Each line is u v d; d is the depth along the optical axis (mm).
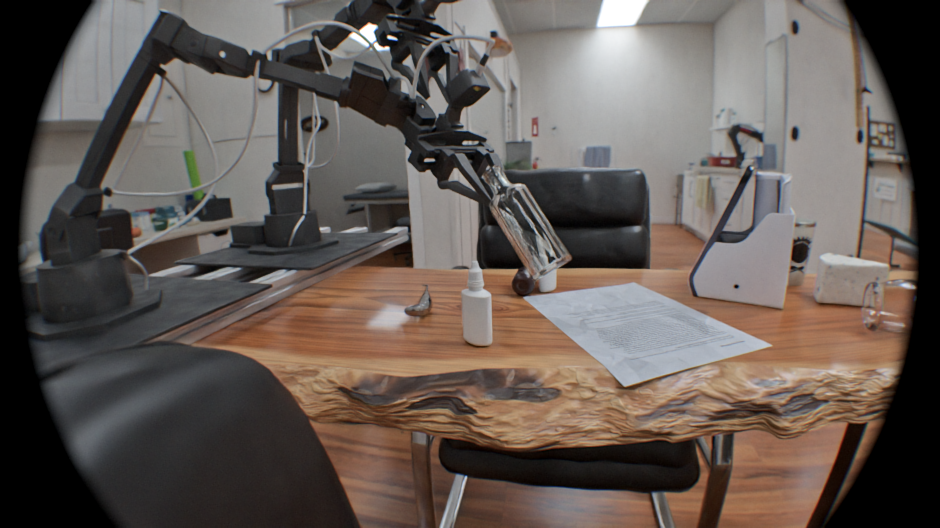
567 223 1137
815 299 563
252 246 908
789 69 2584
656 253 4141
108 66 1678
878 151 5019
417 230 2375
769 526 917
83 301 439
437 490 1180
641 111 5786
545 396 392
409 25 580
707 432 363
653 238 4945
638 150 5915
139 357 166
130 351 172
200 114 2577
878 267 492
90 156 443
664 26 5447
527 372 417
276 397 221
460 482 1183
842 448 708
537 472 743
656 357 429
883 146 4969
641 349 450
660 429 361
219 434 175
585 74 5854
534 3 4775
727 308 557
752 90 4262
